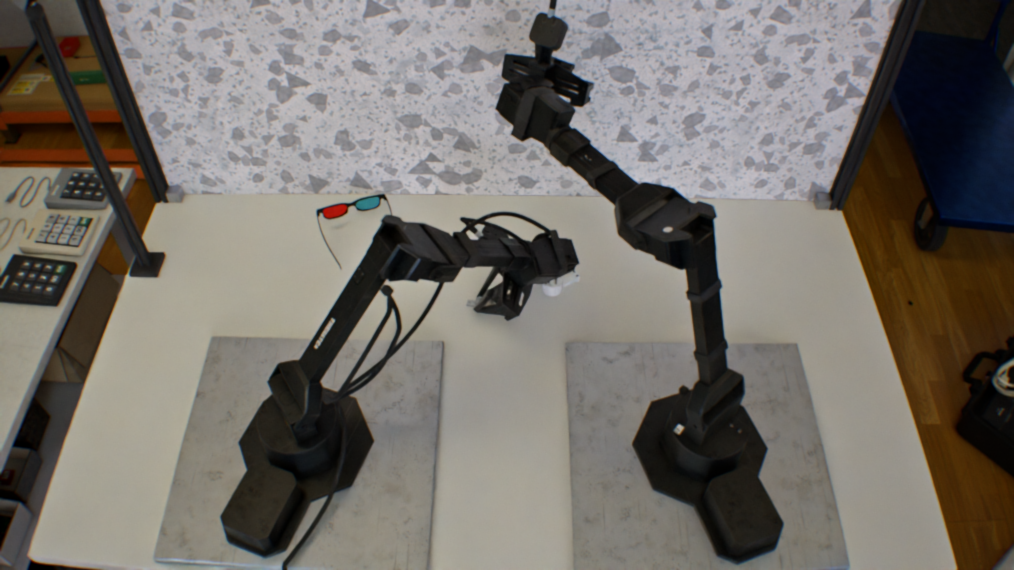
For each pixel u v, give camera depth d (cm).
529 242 123.4
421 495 119.9
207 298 146.7
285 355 136.7
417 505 118.8
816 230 159.1
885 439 127.2
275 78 142.9
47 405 171.6
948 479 202.9
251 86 144.2
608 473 122.5
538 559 114.7
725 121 149.4
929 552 113.8
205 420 127.9
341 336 109.3
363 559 113.0
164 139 153.8
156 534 115.8
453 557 114.8
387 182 162.7
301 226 159.0
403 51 138.6
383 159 158.0
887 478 122.5
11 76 290.9
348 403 129.5
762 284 149.6
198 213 161.5
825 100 144.8
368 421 128.3
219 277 150.1
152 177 158.6
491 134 152.9
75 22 308.1
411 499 119.4
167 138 153.6
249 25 134.2
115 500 119.3
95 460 123.8
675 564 112.6
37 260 152.8
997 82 282.4
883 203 274.1
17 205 166.7
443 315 144.5
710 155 156.0
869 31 132.8
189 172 160.6
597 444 125.8
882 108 142.0
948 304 243.6
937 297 245.5
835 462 124.6
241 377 133.6
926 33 303.3
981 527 193.1
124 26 133.6
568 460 125.5
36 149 287.0
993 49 298.2
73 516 117.1
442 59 139.9
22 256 153.0
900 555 113.7
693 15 132.1
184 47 137.4
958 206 236.0
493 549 115.7
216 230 158.3
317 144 155.0
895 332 236.3
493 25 134.5
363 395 131.6
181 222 159.8
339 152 156.6
